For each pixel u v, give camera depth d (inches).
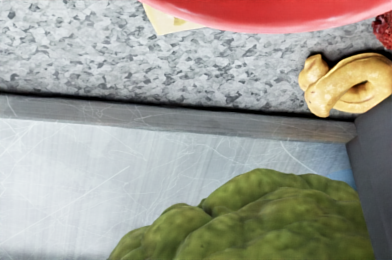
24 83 17.63
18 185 20.06
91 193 20.37
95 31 16.55
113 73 17.47
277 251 3.80
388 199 3.22
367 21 16.51
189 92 17.96
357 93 17.63
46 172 19.69
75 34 16.60
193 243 3.90
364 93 17.62
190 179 20.02
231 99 18.16
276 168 19.77
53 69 17.33
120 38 16.71
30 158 19.28
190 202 20.74
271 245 3.82
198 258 3.87
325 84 17.06
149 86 17.79
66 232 21.64
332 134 18.35
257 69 17.47
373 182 3.33
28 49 16.88
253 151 19.27
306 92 17.24
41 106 17.63
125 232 21.70
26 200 20.53
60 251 22.33
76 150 19.09
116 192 20.36
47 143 18.88
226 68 17.43
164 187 20.24
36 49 16.89
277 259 3.76
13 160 19.32
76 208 20.83
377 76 17.00
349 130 18.47
